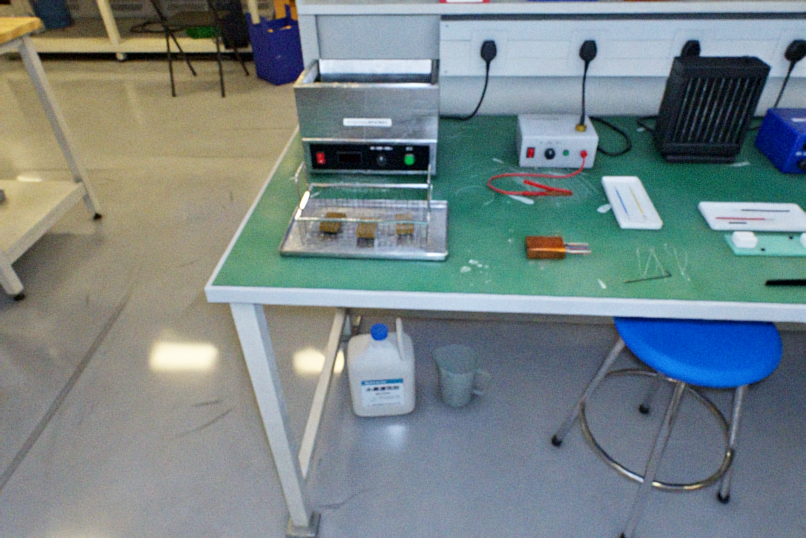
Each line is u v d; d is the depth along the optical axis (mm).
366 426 1607
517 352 1827
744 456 1503
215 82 4026
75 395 1723
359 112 1047
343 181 1122
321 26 1296
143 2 4958
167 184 2805
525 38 1227
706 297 815
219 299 872
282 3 4115
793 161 1089
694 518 1369
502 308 839
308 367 1795
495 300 830
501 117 1367
